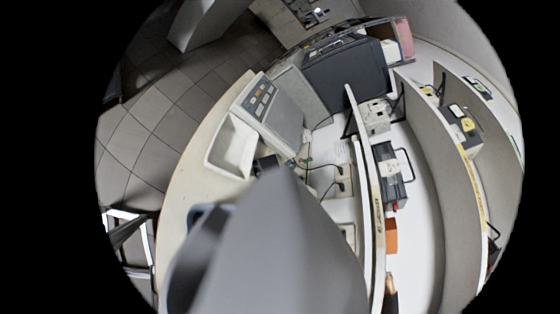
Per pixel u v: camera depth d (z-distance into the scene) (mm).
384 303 177
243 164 380
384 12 1176
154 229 349
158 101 498
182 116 724
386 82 575
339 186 564
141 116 364
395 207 296
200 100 890
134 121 306
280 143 490
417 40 823
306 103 737
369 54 463
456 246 153
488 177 156
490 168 144
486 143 159
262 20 1957
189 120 786
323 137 873
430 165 390
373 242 259
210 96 996
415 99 364
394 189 298
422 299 153
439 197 322
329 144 812
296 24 2147
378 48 424
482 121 160
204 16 389
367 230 295
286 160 606
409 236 345
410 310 148
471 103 196
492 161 132
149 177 422
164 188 520
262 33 2071
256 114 408
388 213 443
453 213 210
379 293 148
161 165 529
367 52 456
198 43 713
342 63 531
